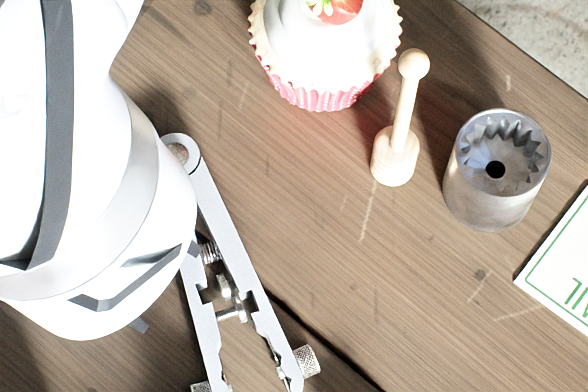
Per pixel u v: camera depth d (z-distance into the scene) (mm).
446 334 593
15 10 349
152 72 636
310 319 595
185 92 633
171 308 595
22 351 587
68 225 388
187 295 584
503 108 583
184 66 638
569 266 604
